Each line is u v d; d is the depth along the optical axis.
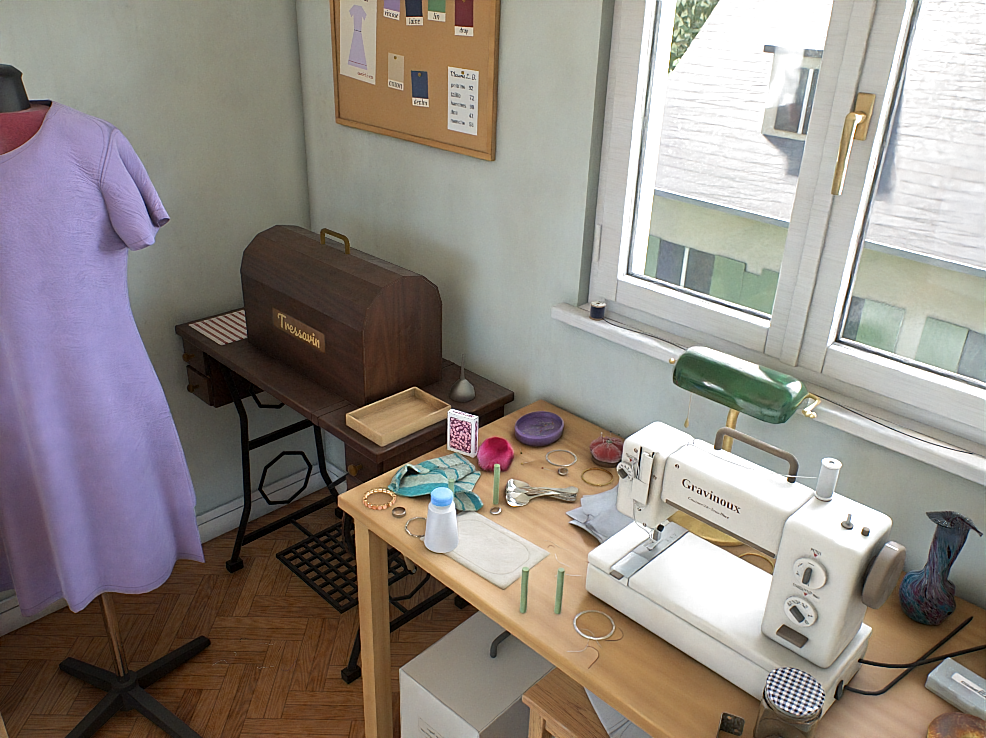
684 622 1.235
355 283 1.824
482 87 1.830
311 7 2.196
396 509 1.564
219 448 2.544
